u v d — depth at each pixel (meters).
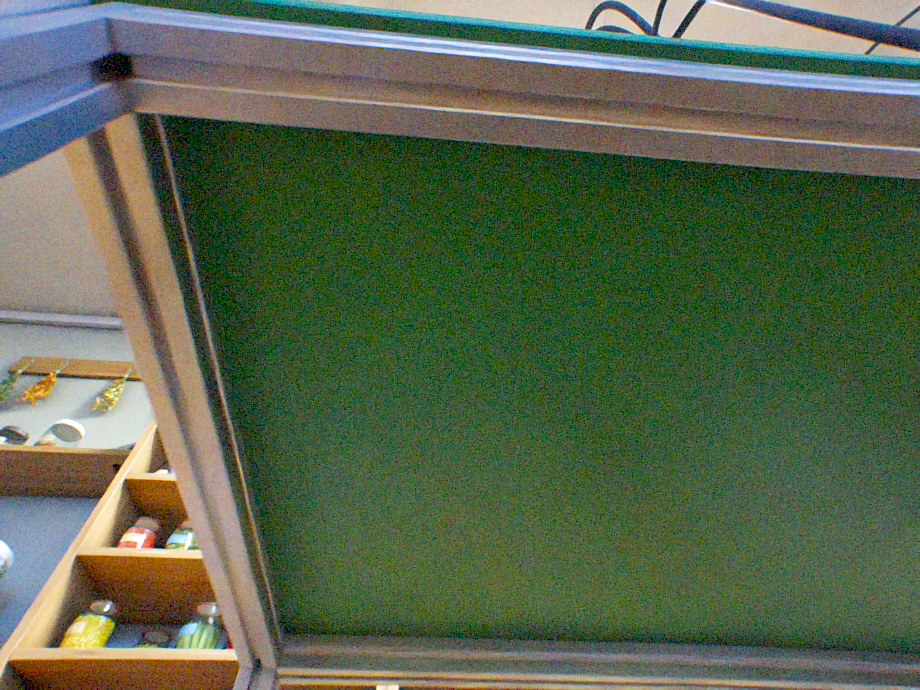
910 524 0.672
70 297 2.276
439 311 0.478
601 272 0.457
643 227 0.434
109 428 1.880
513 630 0.815
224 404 0.514
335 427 0.559
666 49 0.359
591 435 0.572
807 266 0.457
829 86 0.329
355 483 0.611
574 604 0.773
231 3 0.341
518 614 0.787
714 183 0.413
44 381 1.970
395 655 0.806
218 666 1.069
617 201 0.421
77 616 1.222
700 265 0.455
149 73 0.329
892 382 0.535
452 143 0.393
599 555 0.702
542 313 0.481
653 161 0.403
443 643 0.815
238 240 0.435
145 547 1.309
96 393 2.007
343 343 0.497
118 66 0.334
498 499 0.632
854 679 0.829
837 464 0.605
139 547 1.298
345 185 0.410
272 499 0.626
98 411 1.937
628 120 0.348
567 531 0.670
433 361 0.511
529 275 0.458
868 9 1.711
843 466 0.607
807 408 0.554
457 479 0.610
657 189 0.415
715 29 1.731
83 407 1.947
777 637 0.839
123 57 0.339
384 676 0.801
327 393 0.532
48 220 2.076
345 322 0.483
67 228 2.096
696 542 0.689
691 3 1.689
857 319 0.490
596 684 0.818
